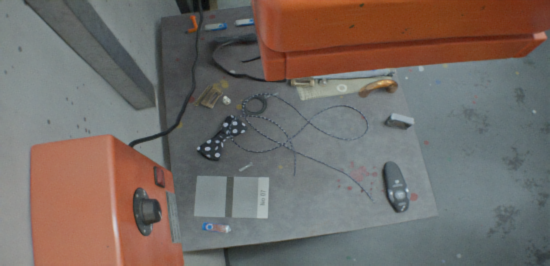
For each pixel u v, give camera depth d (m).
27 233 0.310
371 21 0.178
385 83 0.829
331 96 0.883
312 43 0.194
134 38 0.768
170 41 0.935
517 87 1.827
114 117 0.595
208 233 0.782
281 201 0.805
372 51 0.212
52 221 0.314
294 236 0.781
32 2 0.358
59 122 0.412
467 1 0.166
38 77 0.376
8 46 0.323
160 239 0.424
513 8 0.175
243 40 0.903
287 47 0.195
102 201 0.321
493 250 1.561
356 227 0.786
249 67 0.909
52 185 0.325
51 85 0.403
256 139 0.850
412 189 0.812
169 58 0.918
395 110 0.872
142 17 0.852
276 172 0.825
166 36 0.940
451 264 1.546
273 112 0.871
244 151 0.841
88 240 0.309
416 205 0.800
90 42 0.459
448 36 0.202
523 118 1.770
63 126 0.420
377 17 0.175
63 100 0.429
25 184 0.324
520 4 0.171
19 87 0.337
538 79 1.844
